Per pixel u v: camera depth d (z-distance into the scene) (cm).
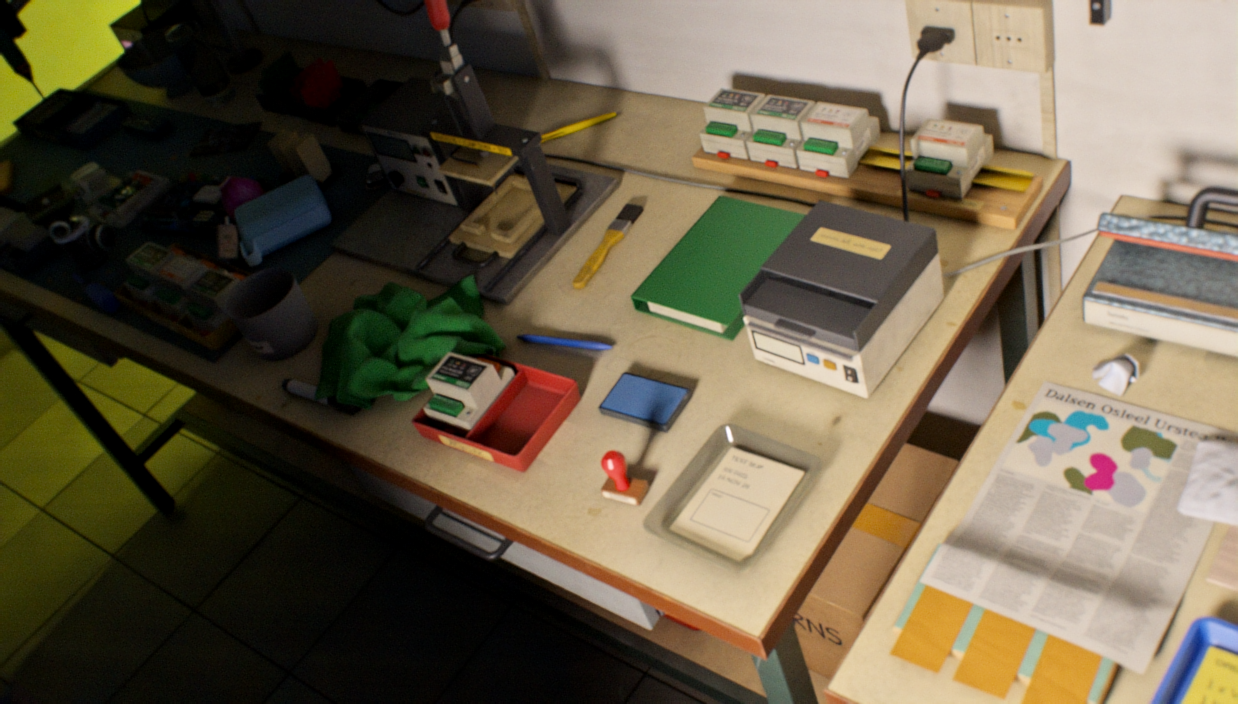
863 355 123.9
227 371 163.7
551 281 158.0
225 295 166.6
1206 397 121.4
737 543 118.6
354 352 152.3
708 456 128.8
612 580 122.7
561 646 226.8
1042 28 133.3
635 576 120.1
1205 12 124.1
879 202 150.5
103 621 265.0
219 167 205.9
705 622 115.7
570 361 145.8
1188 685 101.0
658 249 156.6
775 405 131.3
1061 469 119.9
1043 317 168.3
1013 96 145.5
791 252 132.0
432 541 227.4
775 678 128.7
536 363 147.2
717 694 190.0
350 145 199.1
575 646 225.9
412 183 177.5
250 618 253.6
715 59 171.3
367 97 206.0
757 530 119.0
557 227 161.3
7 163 228.1
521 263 160.3
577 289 155.3
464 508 134.5
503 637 232.0
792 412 129.9
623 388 137.9
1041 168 147.1
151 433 278.2
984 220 142.2
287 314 158.2
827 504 119.9
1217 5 122.9
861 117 151.7
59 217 183.2
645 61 180.4
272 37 239.3
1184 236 119.9
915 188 147.3
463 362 141.3
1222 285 125.0
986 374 184.0
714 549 119.2
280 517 273.1
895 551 168.7
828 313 126.0
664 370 140.1
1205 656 102.3
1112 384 125.1
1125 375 123.6
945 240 142.7
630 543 123.3
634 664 219.5
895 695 107.8
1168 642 104.3
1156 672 102.7
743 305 131.0
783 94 168.1
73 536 288.1
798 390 132.0
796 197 156.4
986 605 109.8
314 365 159.3
